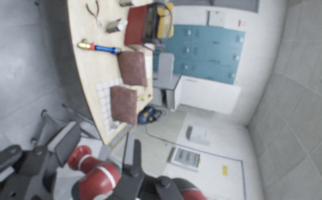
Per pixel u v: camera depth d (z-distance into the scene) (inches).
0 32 10.49
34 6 15.77
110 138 26.49
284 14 39.60
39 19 18.86
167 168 62.15
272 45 54.32
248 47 63.93
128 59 21.71
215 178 54.33
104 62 19.90
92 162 21.73
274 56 56.91
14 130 18.61
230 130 89.62
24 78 20.24
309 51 26.44
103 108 22.48
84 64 15.93
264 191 39.90
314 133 22.18
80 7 11.57
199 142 77.57
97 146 30.54
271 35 51.55
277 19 44.02
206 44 61.53
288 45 42.07
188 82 79.64
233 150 70.77
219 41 57.26
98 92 20.30
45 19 20.50
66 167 20.42
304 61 30.47
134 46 24.28
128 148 2.94
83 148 25.07
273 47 54.55
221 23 62.24
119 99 22.45
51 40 24.99
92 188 12.91
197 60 68.85
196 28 58.98
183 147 76.28
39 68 24.07
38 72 24.07
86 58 15.95
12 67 16.21
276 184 33.94
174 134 87.61
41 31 20.92
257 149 64.19
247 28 57.87
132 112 22.76
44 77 26.39
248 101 82.22
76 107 41.34
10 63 15.42
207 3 60.85
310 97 26.93
